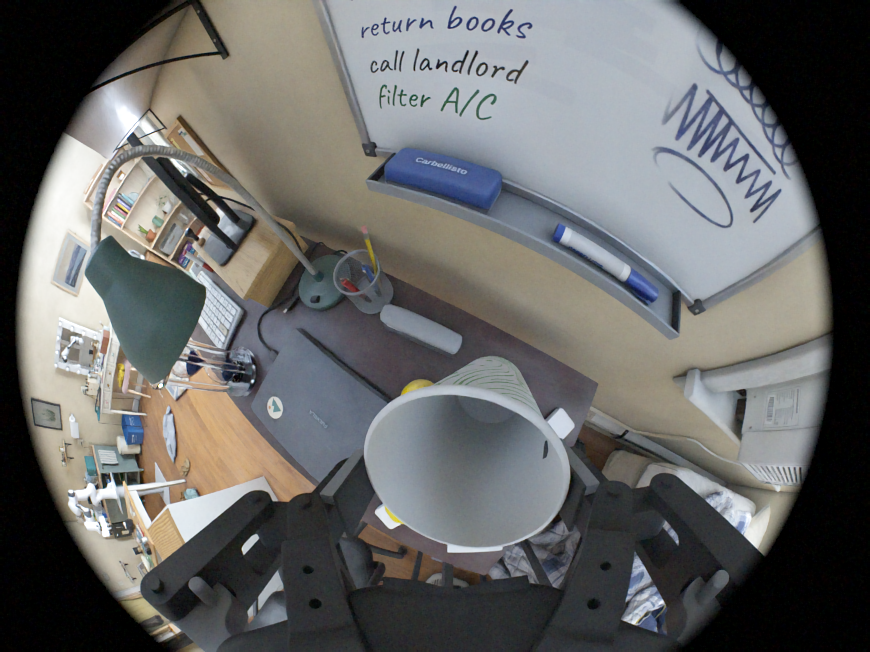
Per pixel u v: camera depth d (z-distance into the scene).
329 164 0.321
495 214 0.202
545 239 0.190
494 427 0.159
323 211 0.516
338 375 0.387
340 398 0.376
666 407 0.393
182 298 0.116
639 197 0.120
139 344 0.081
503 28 0.059
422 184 0.198
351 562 0.523
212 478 1.089
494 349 0.395
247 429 1.181
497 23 0.057
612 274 0.168
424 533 0.077
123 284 0.065
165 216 1.210
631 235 0.157
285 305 0.466
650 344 0.275
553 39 0.052
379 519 0.331
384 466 0.091
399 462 0.100
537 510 0.066
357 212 0.446
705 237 0.088
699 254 0.104
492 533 0.072
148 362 0.089
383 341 0.420
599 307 0.301
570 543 0.548
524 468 0.098
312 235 0.749
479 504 0.093
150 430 1.255
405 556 0.899
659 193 0.101
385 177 0.211
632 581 0.214
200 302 0.136
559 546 0.603
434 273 0.545
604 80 0.060
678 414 0.369
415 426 0.117
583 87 0.075
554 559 0.510
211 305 0.477
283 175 0.414
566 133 0.118
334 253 0.470
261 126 0.256
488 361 0.137
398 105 0.164
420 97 0.148
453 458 0.127
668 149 0.066
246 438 1.164
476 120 0.151
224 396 1.260
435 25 0.071
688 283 0.136
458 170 0.184
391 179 0.209
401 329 0.364
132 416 1.196
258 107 0.206
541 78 0.086
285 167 0.377
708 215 0.073
